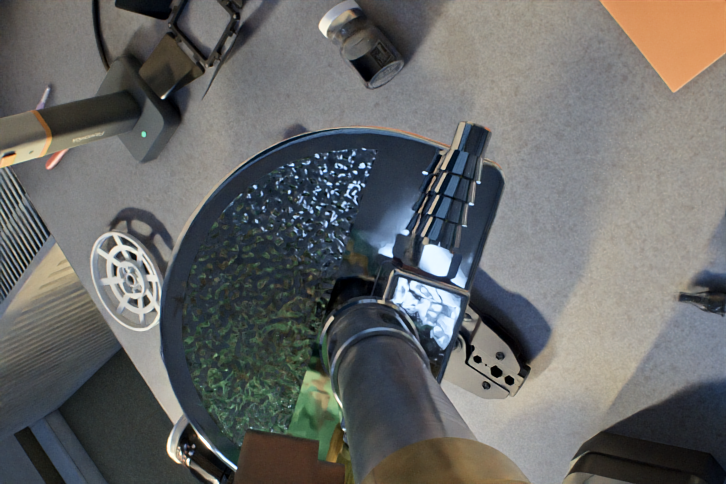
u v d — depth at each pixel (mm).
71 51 620
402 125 495
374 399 86
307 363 168
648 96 414
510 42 441
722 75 390
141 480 2180
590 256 465
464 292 150
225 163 579
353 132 162
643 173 431
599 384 493
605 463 473
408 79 481
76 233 700
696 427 470
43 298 1014
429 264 153
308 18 499
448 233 154
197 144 586
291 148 161
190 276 162
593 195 450
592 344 485
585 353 490
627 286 460
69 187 682
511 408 532
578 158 447
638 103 418
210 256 162
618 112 425
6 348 1135
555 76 435
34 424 2265
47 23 623
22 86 668
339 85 506
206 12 537
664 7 387
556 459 529
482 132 153
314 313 167
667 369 466
